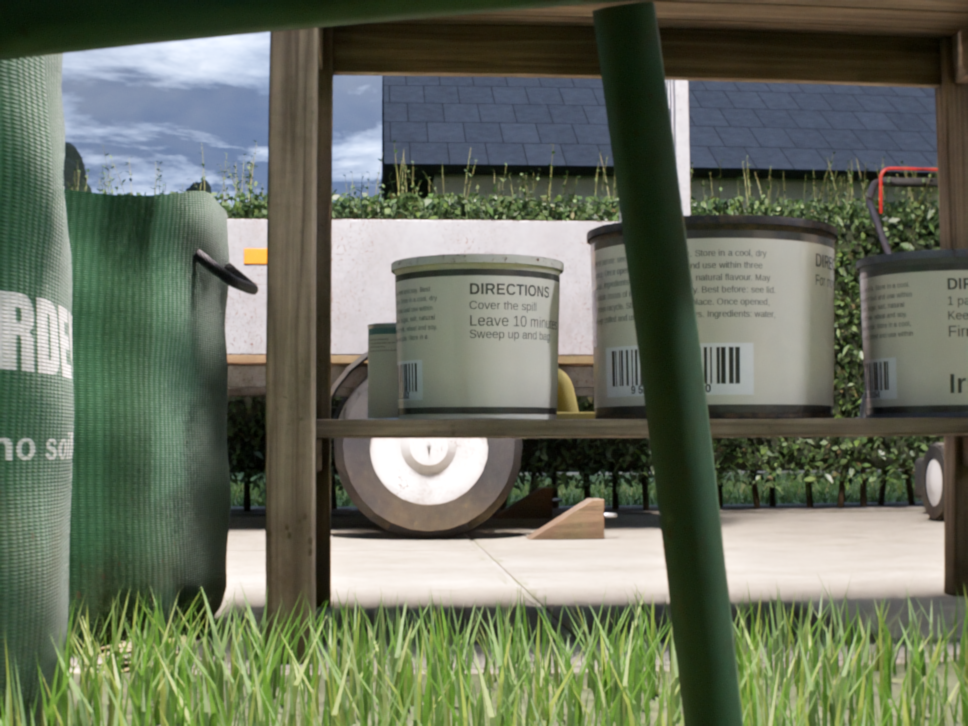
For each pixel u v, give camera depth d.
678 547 0.535
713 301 1.519
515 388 1.513
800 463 4.723
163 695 1.031
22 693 0.901
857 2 1.863
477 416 1.504
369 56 1.974
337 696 0.859
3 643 0.880
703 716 0.541
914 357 1.555
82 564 1.435
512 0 0.494
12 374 0.898
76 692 0.902
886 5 1.873
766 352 1.519
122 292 1.479
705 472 0.532
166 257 1.529
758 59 2.002
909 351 1.559
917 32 1.995
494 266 1.511
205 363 1.614
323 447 1.929
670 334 0.525
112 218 1.473
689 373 0.528
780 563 2.581
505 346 1.510
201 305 1.603
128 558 1.465
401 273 1.558
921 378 1.550
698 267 1.523
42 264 0.941
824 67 2.007
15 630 0.890
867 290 1.615
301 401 1.423
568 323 3.449
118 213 1.477
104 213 1.468
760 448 4.683
